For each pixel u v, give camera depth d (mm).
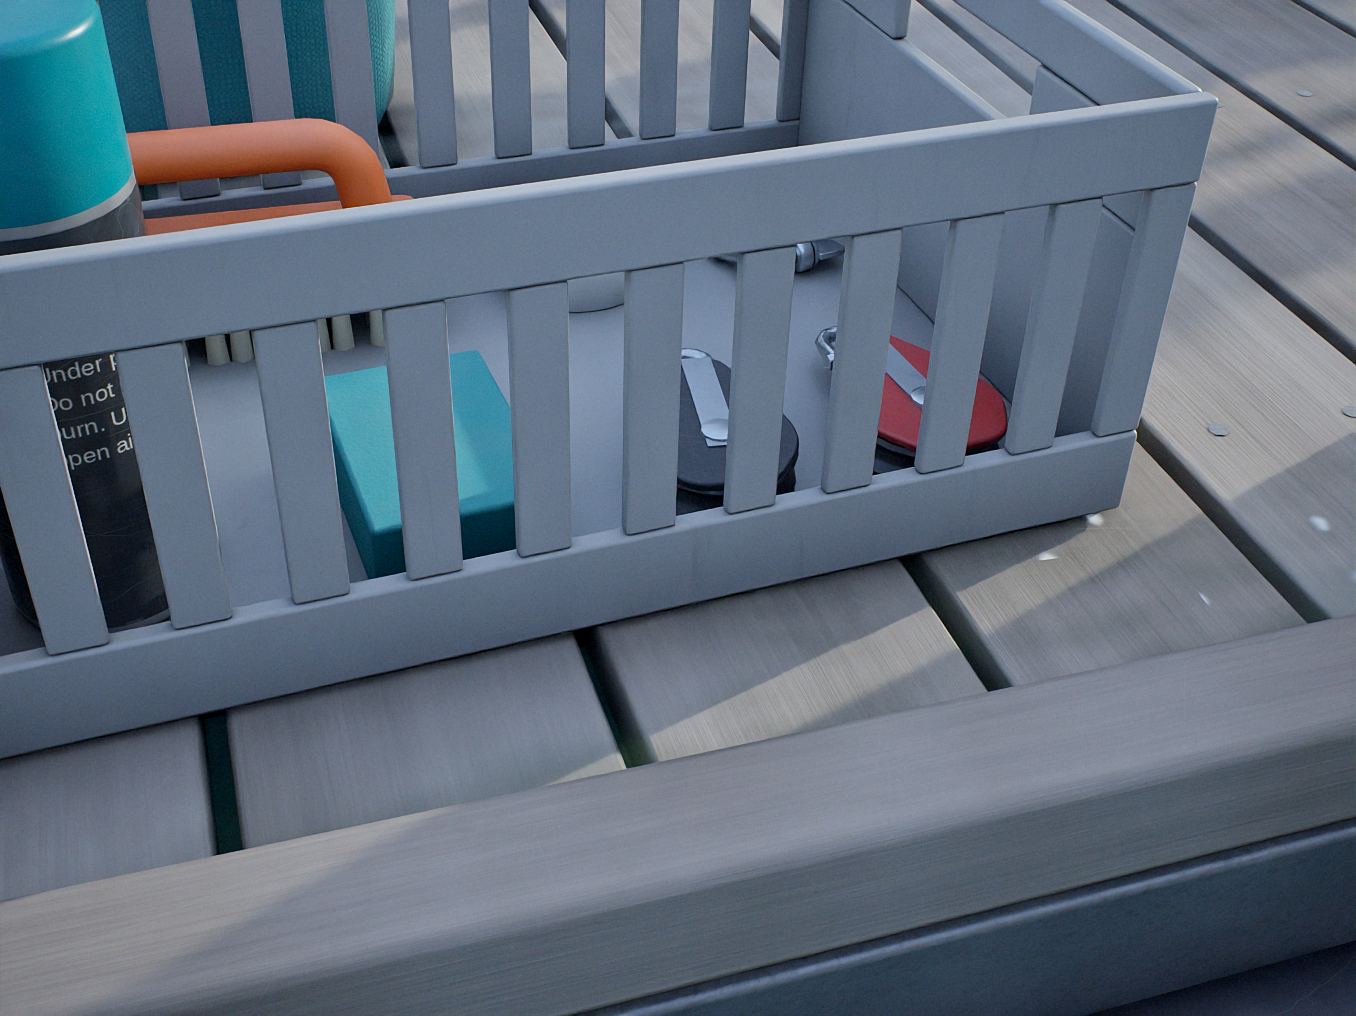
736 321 498
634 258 466
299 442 463
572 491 603
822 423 644
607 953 411
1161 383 691
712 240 472
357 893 397
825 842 417
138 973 376
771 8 1042
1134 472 637
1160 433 660
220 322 431
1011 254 635
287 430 459
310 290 435
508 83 737
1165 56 996
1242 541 613
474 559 518
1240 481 634
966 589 576
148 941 384
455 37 986
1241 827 469
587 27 735
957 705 457
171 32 669
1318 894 504
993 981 474
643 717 519
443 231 439
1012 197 503
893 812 424
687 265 746
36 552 453
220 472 606
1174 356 709
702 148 792
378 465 553
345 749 504
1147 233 534
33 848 469
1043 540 600
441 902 395
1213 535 606
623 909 403
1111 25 1036
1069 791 435
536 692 527
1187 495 644
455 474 490
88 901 392
